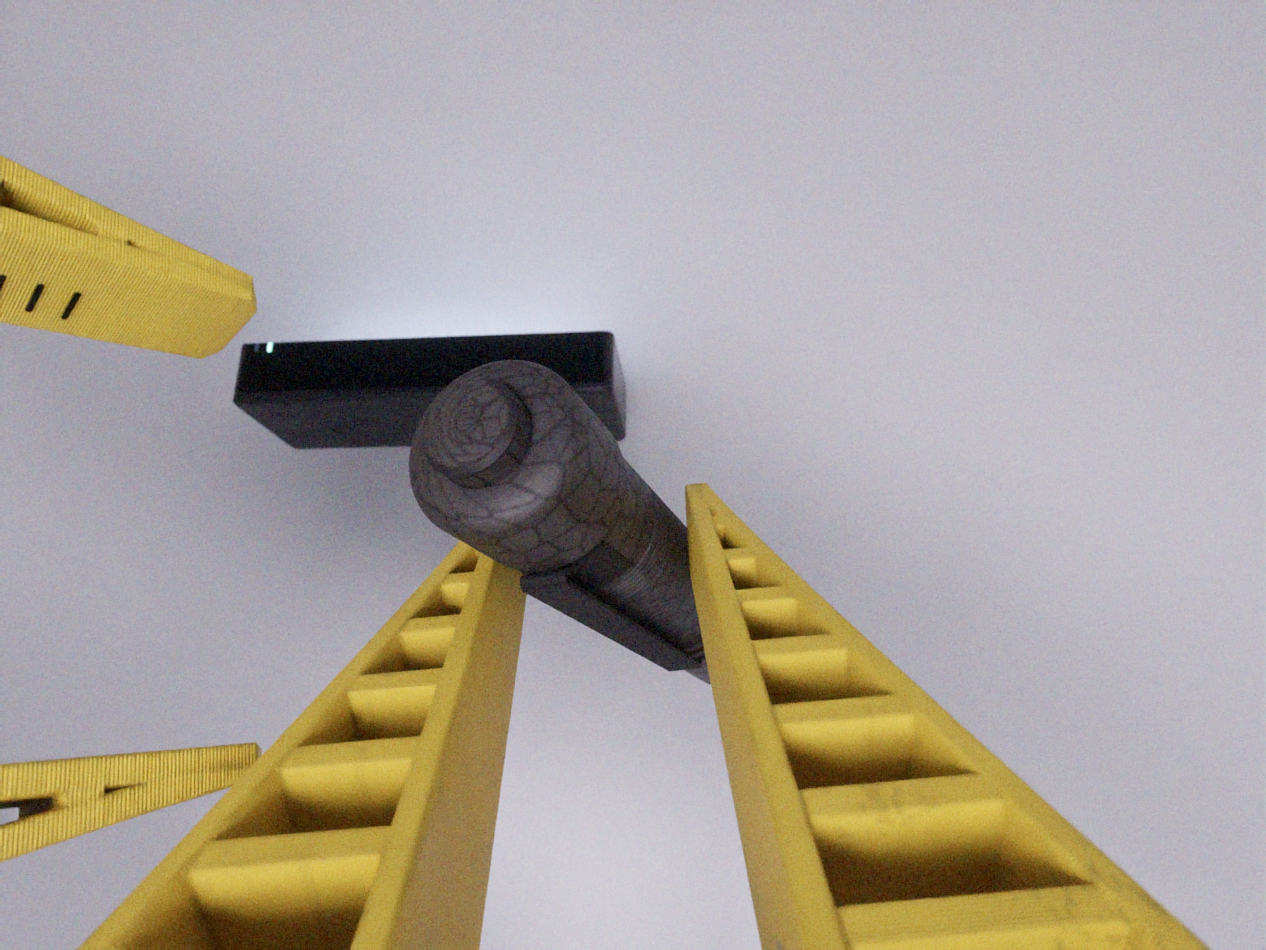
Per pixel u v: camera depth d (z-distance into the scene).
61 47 0.604
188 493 0.489
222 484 0.489
